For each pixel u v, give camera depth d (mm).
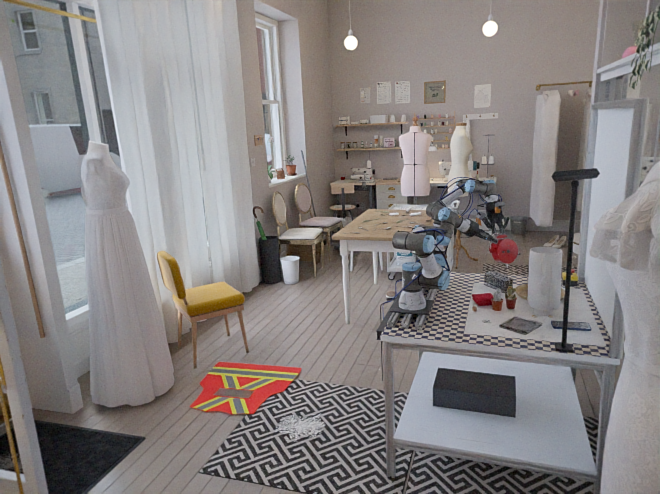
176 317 3968
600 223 756
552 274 2216
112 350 2966
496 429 2320
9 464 2615
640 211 689
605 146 2313
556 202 6932
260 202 5358
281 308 4581
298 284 5237
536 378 2744
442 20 6807
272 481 2378
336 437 2678
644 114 1674
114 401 3006
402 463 2457
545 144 6175
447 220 2285
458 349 2086
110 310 2930
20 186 2735
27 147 2713
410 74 7095
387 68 7169
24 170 2699
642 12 3275
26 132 2705
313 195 6906
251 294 4997
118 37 3217
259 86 5259
